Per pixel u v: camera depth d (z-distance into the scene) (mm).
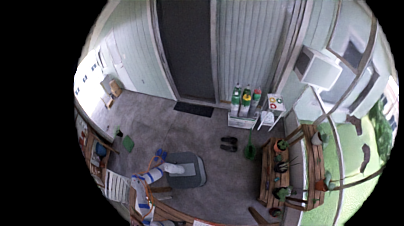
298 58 961
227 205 818
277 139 1115
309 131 786
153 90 1786
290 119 1562
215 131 1570
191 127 1566
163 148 1232
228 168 1197
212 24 850
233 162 1263
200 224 271
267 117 1541
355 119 298
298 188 767
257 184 1051
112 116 1269
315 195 366
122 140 1035
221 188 990
